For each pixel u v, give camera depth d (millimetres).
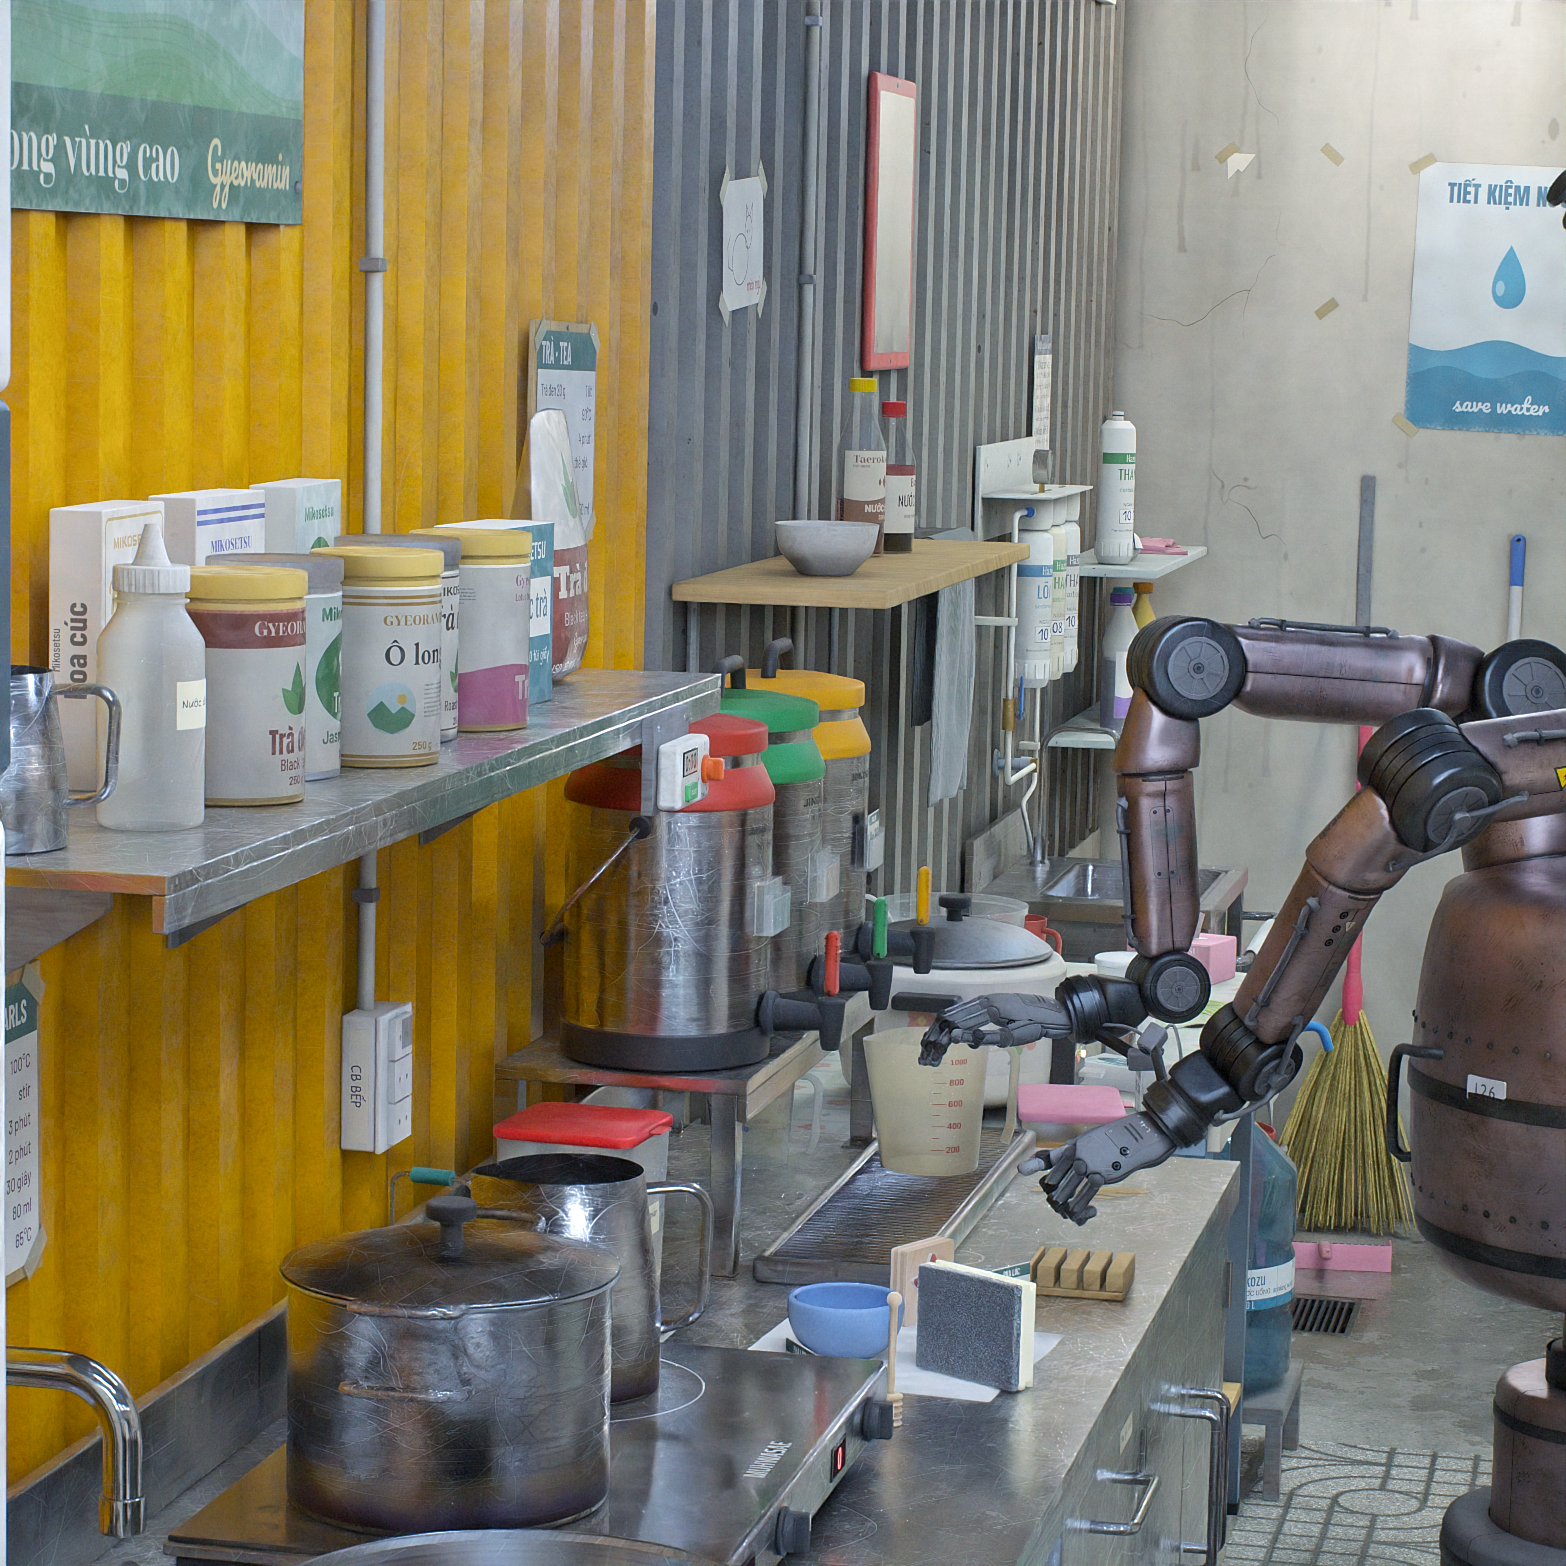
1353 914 3423
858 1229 3897
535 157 3961
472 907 3927
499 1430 2738
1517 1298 3653
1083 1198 3508
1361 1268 7464
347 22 3379
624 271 4336
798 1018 3828
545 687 3396
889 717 5865
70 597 2726
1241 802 7865
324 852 2633
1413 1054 3688
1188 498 7821
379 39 3418
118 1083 2999
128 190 2919
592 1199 3067
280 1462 2917
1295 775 7836
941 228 6022
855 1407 3117
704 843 3762
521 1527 2754
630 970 3775
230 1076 3231
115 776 2459
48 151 2776
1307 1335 6990
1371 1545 5814
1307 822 7841
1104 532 7110
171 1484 3051
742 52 4789
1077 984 3782
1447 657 3807
